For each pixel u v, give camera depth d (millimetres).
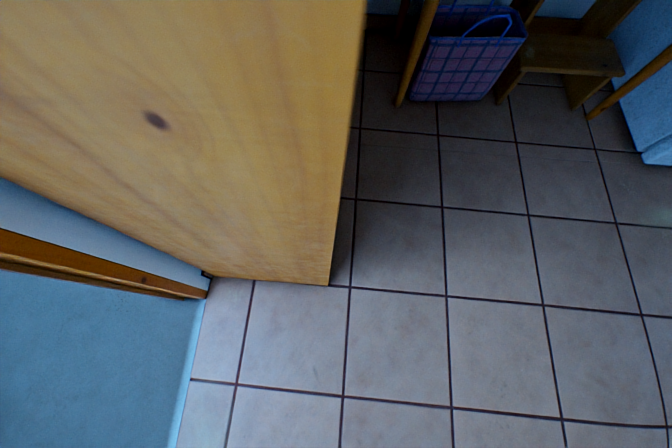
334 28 137
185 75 171
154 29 144
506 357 943
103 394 896
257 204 355
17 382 906
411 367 930
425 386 911
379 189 1156
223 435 861
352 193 1149
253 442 855
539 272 1043
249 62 159
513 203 1139
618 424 880
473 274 1038
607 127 1274
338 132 211
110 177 313
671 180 1181
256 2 128
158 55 159
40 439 853
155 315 980
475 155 1216
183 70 167
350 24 134
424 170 1188
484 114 1294
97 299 997
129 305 991
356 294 1011
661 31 1115
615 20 1114
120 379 911
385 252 1065
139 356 935
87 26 145
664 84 1099
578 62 1114
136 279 623
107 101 197
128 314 981
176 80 175
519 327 976
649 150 1141
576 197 1150
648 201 1147
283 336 961
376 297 1008
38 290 1007
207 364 929
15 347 941
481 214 1121
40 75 179
